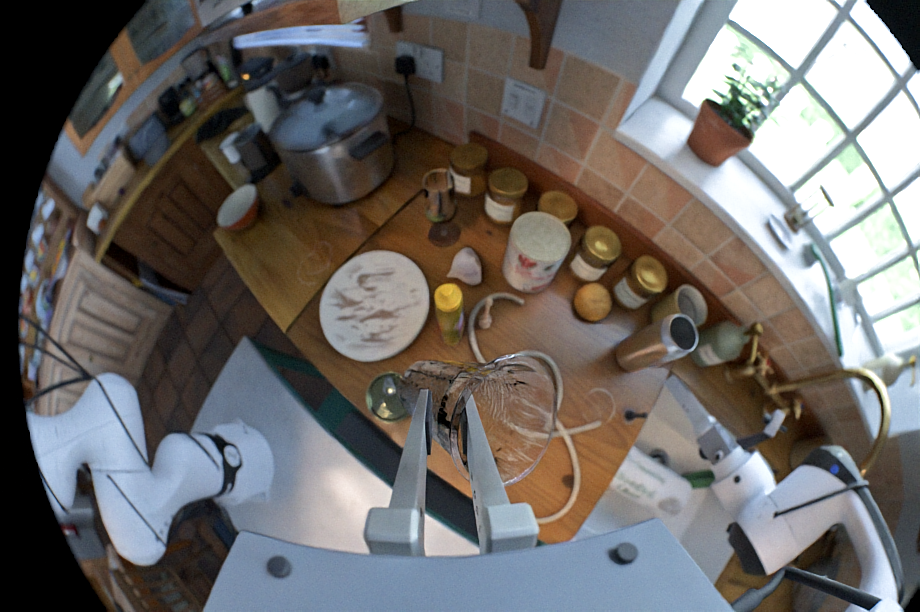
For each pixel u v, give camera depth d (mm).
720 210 360
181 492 184
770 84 199
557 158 515
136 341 877
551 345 520
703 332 522
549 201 494
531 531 64
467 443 128
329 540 400
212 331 1188
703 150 366
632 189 468
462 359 494
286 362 644
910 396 213
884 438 143
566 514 438
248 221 483
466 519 875
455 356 494
